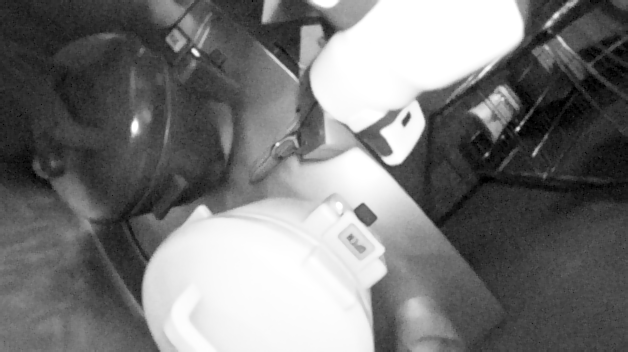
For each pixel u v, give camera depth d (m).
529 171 0.814
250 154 0.466
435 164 1.227
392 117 0.190
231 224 0.218
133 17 0.365
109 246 0.454
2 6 0.273
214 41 0.467
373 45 0.142
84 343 0.299
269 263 0.195
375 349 0.453
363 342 0.200
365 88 0.172
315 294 0.192
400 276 0.439
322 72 0.194
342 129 0.253
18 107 0.338
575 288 0.324
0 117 0.337
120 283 0.427
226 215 0.243
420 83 0.149
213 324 0.193
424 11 0.105
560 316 0.311
